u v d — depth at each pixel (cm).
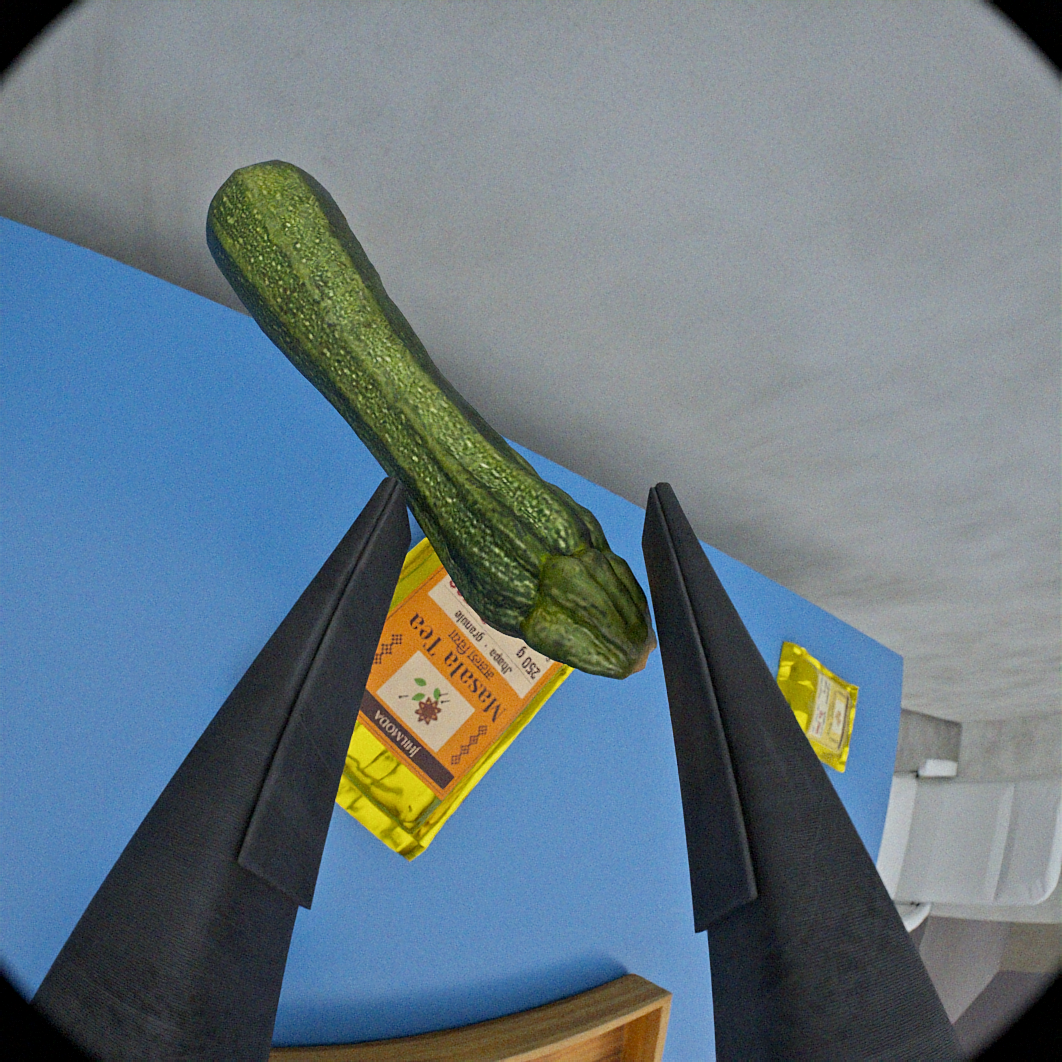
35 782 16.4
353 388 10.9
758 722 5.5
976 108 14.5
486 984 26.4
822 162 23.1
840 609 99.6
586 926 31.4
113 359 23.8
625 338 43.7
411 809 24.6
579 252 35.7
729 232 30.6
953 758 309.5
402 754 24.9
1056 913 161.1
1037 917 174.5
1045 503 44.7
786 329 37.4
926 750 270.2
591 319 42.4
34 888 13.9
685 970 34.7
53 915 14.0
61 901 14.7
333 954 22.5
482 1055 20.8
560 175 29.5
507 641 29.4
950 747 305.8
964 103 14.7
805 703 45.7
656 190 29.0
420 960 25.0
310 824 5.6
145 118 24.0
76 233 35.3
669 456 60.4
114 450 23.3
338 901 23.9
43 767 17.0
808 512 64.7
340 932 23.3
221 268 11.3
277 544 27.8
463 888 28.0
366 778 23.9
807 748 5.1
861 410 43.4
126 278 24.7
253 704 5.6
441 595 28.2
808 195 25.7
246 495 27.3
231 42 19.4
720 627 6.9
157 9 15.1
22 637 18.2
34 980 10.9
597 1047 27.4
